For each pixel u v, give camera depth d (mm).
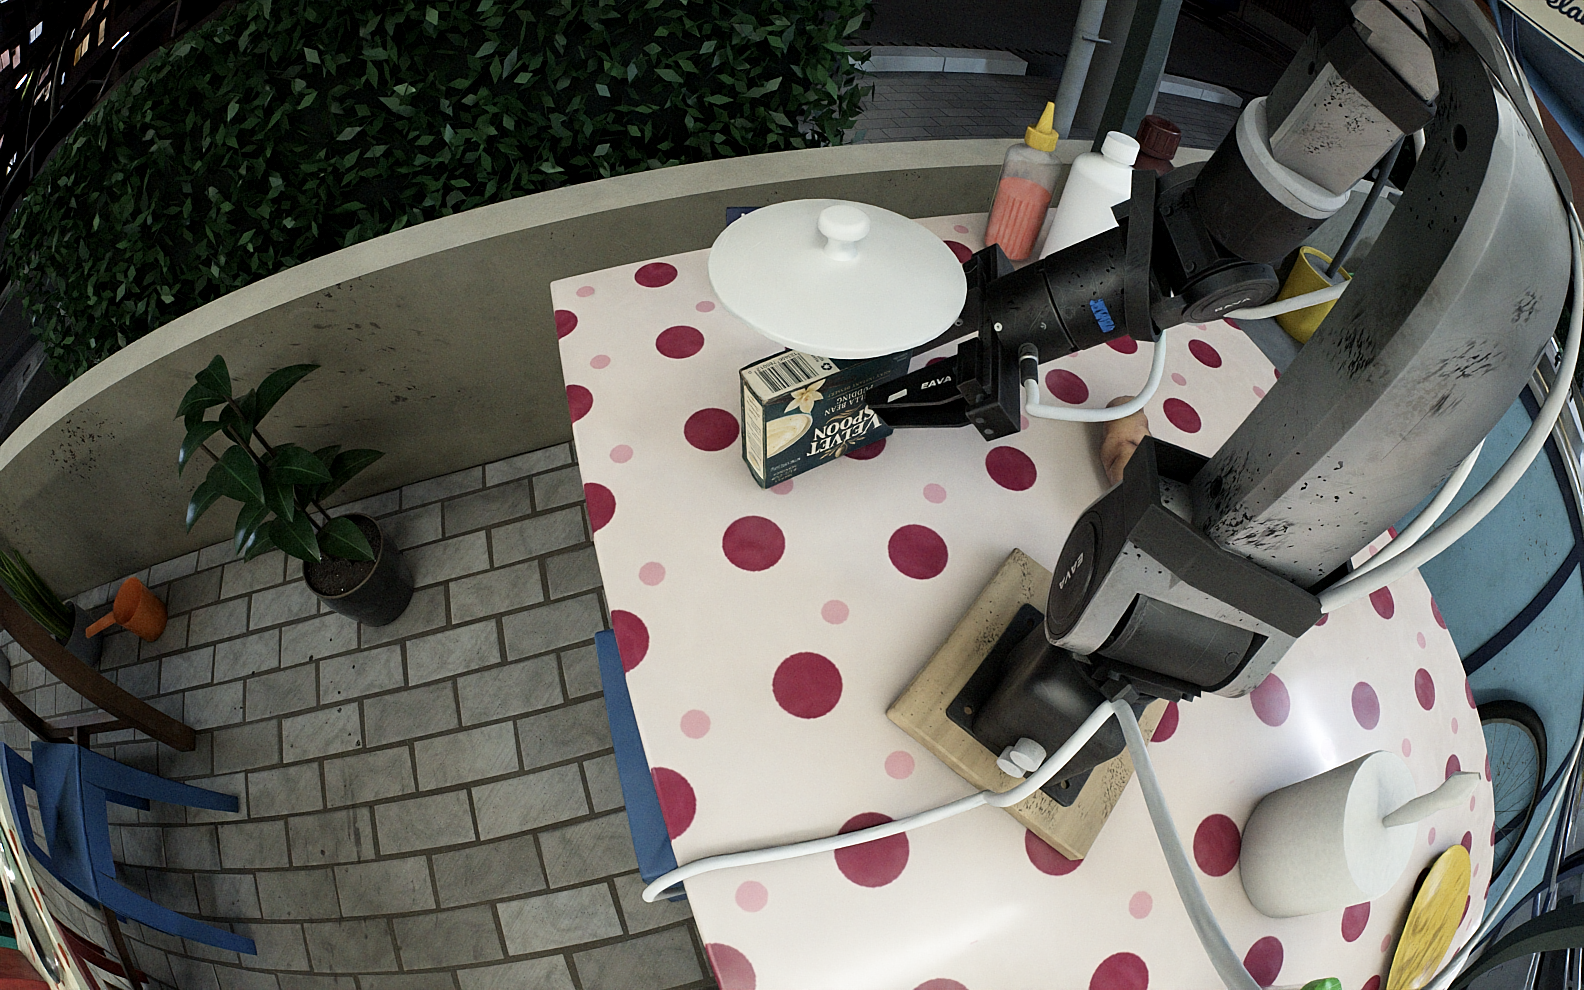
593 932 829
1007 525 418
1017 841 299
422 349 1047
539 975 776
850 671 357
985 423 320
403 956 757
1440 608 798
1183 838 293
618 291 548
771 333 250
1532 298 53
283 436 1053
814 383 366
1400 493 117
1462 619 733
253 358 893
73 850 349
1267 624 188
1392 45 86
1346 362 113
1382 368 99
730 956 264
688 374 489
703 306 537
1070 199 490
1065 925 270
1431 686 330
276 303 847
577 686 1070
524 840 906
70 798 406
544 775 973
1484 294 66
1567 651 333
